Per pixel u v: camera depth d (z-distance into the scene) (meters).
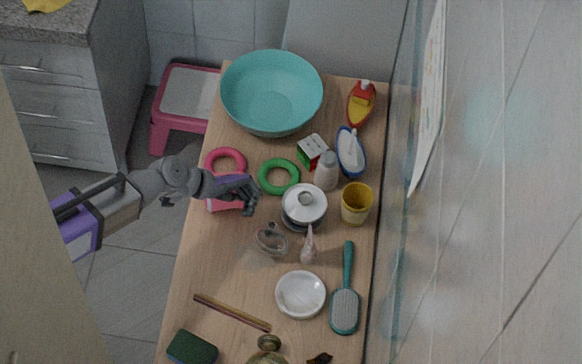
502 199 0.660
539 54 0.596
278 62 2.117
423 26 1.517
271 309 1.821
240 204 1.898
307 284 1.843
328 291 1.850
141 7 2.691
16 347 0.594
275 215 1.944
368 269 1.884
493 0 0.817
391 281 1.454
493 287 0.645
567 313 0.447
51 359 0.695
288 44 2.150
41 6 2.131
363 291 1.855
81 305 0.795
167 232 2.762
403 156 1.571
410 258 1.224
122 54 2.545
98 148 2.628
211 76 2.850
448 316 0.828
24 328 0.612
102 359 0.909
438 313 0.893
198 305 1.816
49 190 2.820
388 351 1.332
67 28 2.106
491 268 0.663
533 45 0.619
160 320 2.598
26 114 2.428
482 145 0.781
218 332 1.786
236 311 1.812
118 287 2.648
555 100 0.536
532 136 0.588
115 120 2.583
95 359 0.873
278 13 2.671
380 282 1.668
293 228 1.904
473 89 0.874
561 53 0.535
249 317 1.808
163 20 2.769
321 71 2.223
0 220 0.544
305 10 2.037
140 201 1.604
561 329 0.453
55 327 0.703
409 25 1.843
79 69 2.298
